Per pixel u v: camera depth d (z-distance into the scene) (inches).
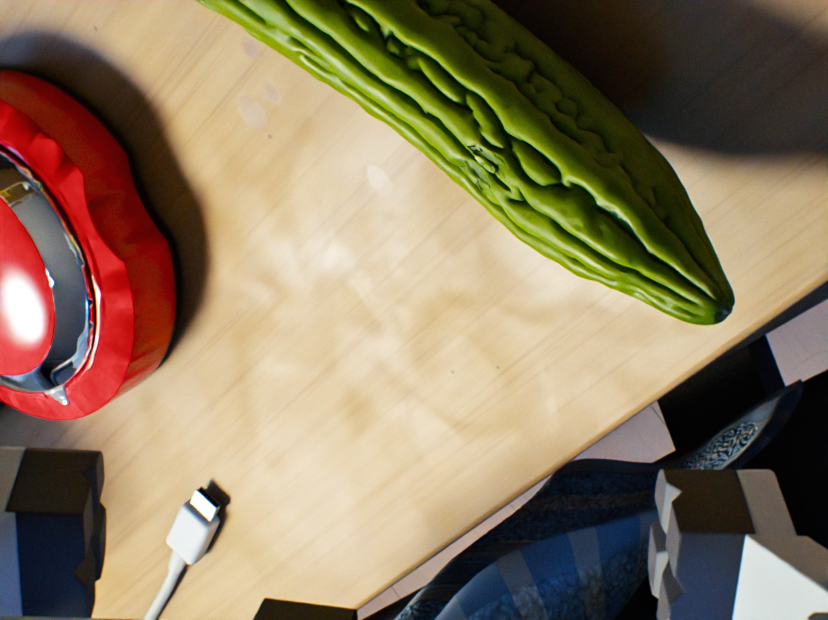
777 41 14.42
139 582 22.50
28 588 8.81
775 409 23.22
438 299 17.66
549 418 17.43
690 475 9.17
